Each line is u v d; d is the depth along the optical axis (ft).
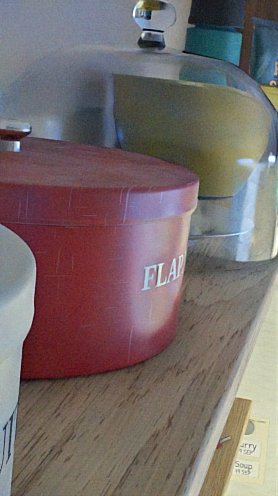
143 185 1.235
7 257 0.722
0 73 2.350
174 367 1.327
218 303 1.720
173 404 1.182
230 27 3.664
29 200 1.131
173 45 4.482
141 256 1.256
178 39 4.581
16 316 0.645
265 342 4.690
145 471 0.979
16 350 0.691
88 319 1.218
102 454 1.010
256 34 4.511
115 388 1.216
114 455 1.010
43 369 1.206
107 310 1.234
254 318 1.644
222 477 3.426
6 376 0.666
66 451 1.007
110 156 1.523
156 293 1.310
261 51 4.526
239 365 1.383
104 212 1.179
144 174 1.343
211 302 1.721
